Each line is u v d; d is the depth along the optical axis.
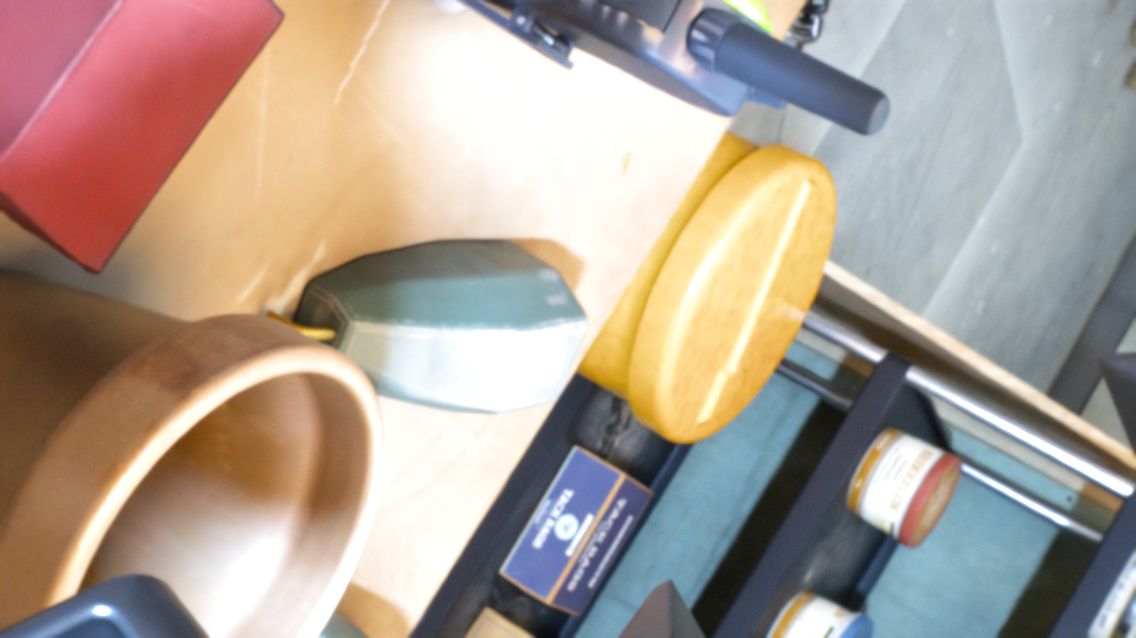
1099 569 2.090
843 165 3.269
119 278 0.503
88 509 0.373
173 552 0.476
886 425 2.357
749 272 2.013
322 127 0.549
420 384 0.586
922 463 2.308
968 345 4.578
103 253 0.411
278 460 0.469
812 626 2.325
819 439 2.754
